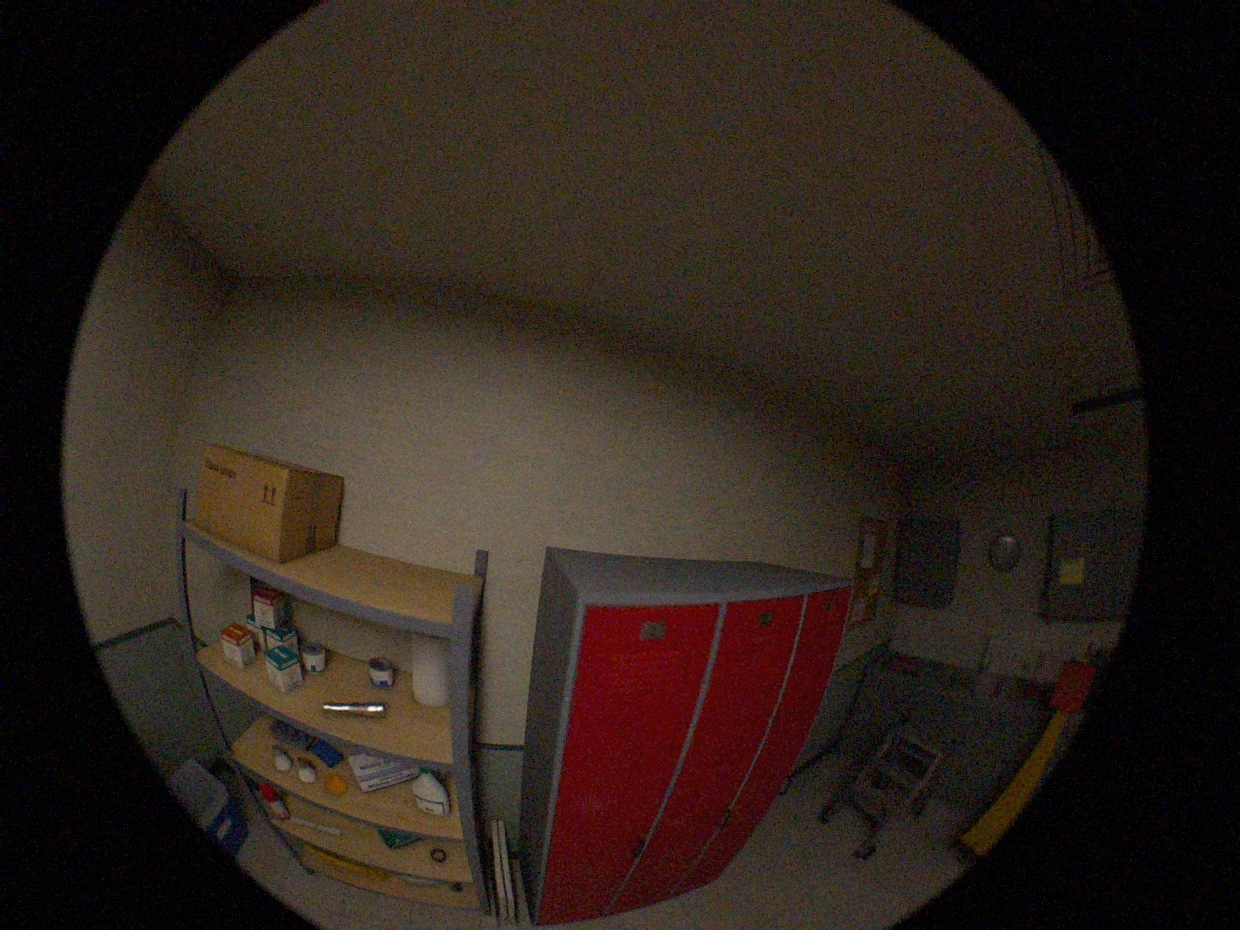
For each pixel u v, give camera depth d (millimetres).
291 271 589
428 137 302
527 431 882
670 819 424
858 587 1396
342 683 475
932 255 315
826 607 633
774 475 1195
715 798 471
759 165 337
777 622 565
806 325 766
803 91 153
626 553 941
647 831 401
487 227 590
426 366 797
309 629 569
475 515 808
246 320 532
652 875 369
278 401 604
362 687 503
